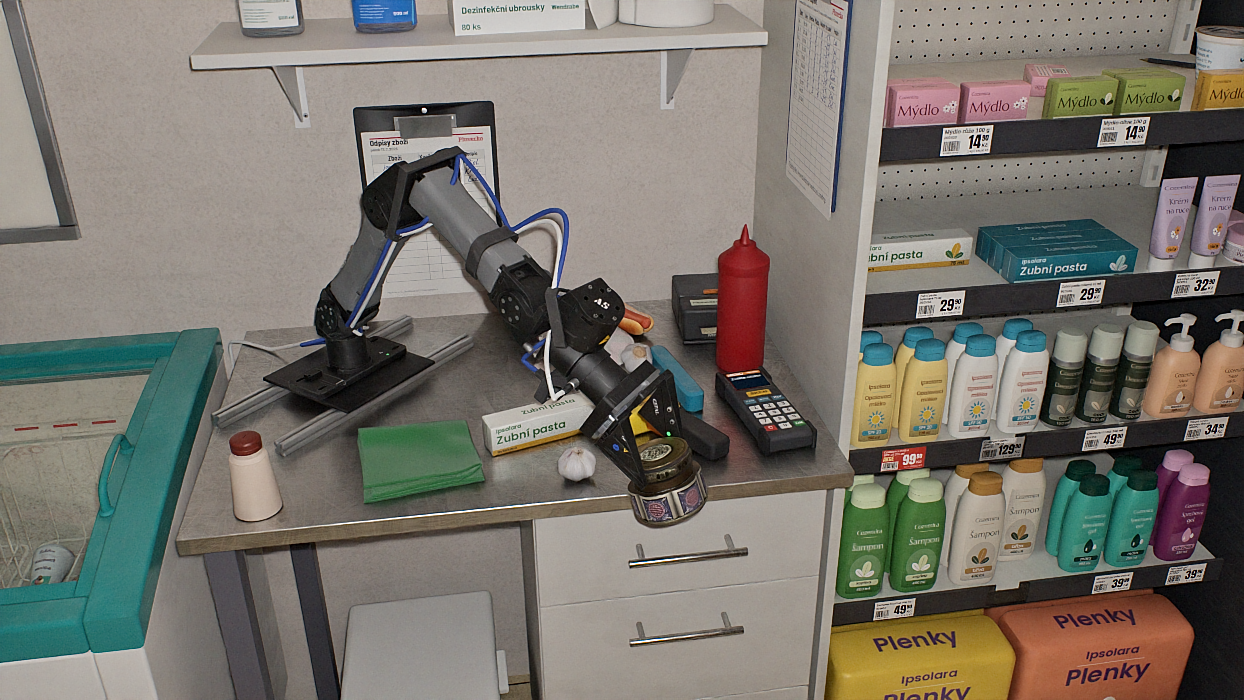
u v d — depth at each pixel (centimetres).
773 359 176.7
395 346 174.0
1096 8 181.5
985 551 180.5
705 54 180.0
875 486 173.9
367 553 214.1
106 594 132.0
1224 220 159.2
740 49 180.6
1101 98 146.6
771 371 173.1
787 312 177.2
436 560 217.5
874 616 179.9
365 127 175.9
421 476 144.8
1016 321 168.2
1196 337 195.1
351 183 180.1
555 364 130.9
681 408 156.5
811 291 163.9
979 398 166.0
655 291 198.3
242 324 188.2
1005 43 181.6
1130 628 191.6
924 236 163.6
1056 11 180.6
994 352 163.4
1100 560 189.7
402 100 175.4
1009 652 186.8
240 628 146.4
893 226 180.2
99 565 135.5
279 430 158.2
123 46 164.9
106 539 138.9
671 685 165.5
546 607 154.7
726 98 184.0
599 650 159.9
